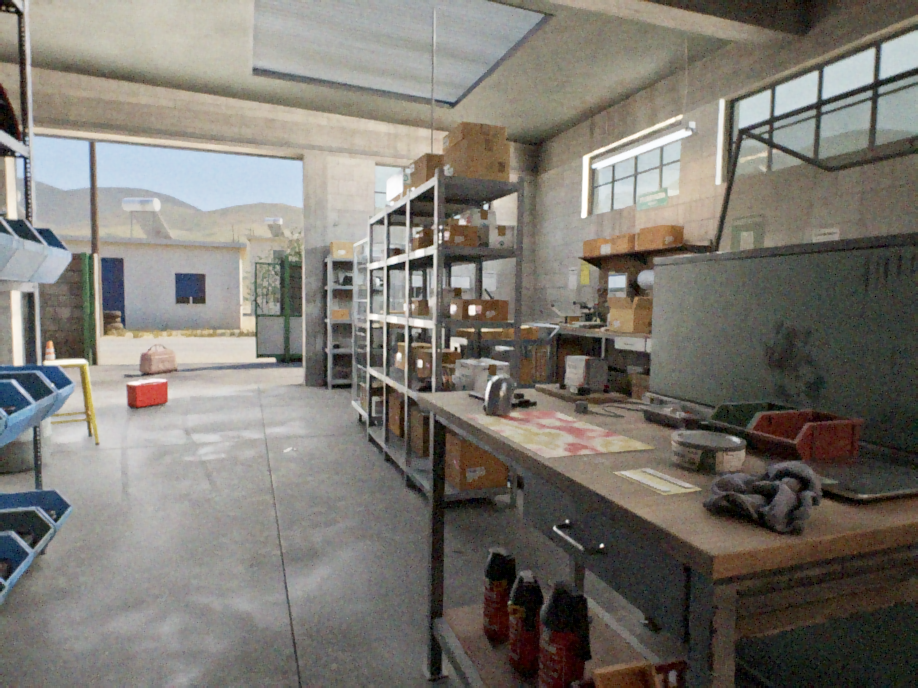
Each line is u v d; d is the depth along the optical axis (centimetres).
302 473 387.3
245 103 733.4
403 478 379.7
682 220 585.4
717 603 69.3
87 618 208.4
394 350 776.1
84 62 635.6
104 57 619.6
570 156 785.1
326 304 785.6
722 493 78.7
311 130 762.4
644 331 559.4
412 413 408.2
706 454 95.8
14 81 651.9
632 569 83.8
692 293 185.4
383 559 259.7
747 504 74.0
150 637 197.3
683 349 189.5
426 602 223.0
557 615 134.3
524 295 884.3
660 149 634.1
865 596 88.2
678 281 191.4
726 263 172.2
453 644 164.1
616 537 87.3
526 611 147.2
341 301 792.5
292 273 1080.6
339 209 782.4
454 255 364.3
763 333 160.1
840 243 139.1
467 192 344.1
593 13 483.1
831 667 143.3
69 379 249.9
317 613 214.0
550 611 135.6
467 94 680.1
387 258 446.0
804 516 70.7
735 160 188.9
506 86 647.6
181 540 276.9
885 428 129.8
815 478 78.4
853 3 419.0
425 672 180.0
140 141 714.4
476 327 312.1
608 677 122.3
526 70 602.6
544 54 563.8
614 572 87.9
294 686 173.3
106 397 671.5
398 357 474.2
